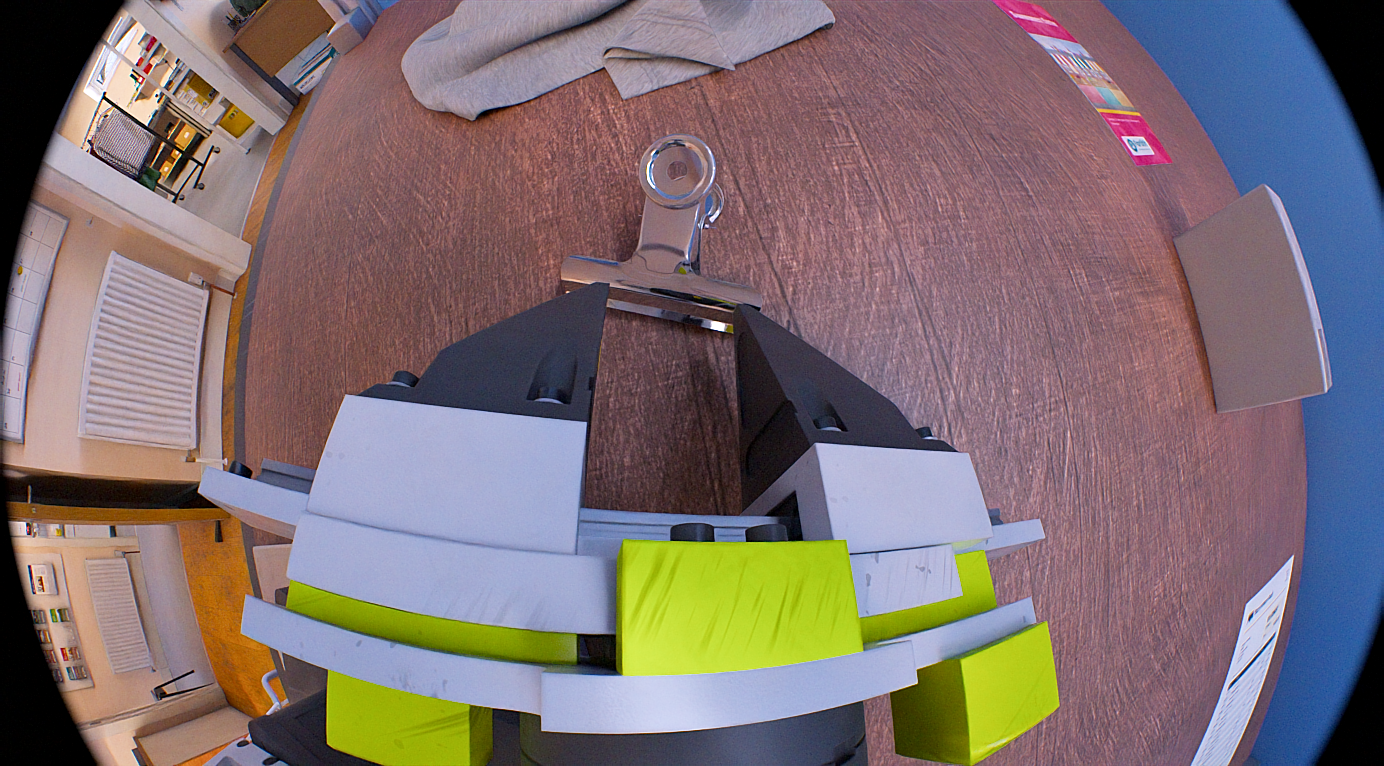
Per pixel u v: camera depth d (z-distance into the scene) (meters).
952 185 0.161
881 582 0.058
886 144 0.166
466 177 0.175
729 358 0.155
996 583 0.137
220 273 0.940
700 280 0.141
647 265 0.142
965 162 0.163
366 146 0.188
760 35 0.170
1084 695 0.122
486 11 0.177
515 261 0.165
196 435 0.807
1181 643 0.116
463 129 0.181
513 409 0.061
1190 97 0.164
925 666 0.052
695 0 0.141
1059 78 0.174
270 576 0.142
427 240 0.171
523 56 0.183
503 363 0.070
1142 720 0.111
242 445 0.167
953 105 0.169
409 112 0.189
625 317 0.159
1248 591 0.109
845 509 0.065
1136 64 0.182
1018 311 0.152
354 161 0.187
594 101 0.177
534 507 0.051
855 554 0.062
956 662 0.050
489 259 0.166
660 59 0.175
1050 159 0.163
